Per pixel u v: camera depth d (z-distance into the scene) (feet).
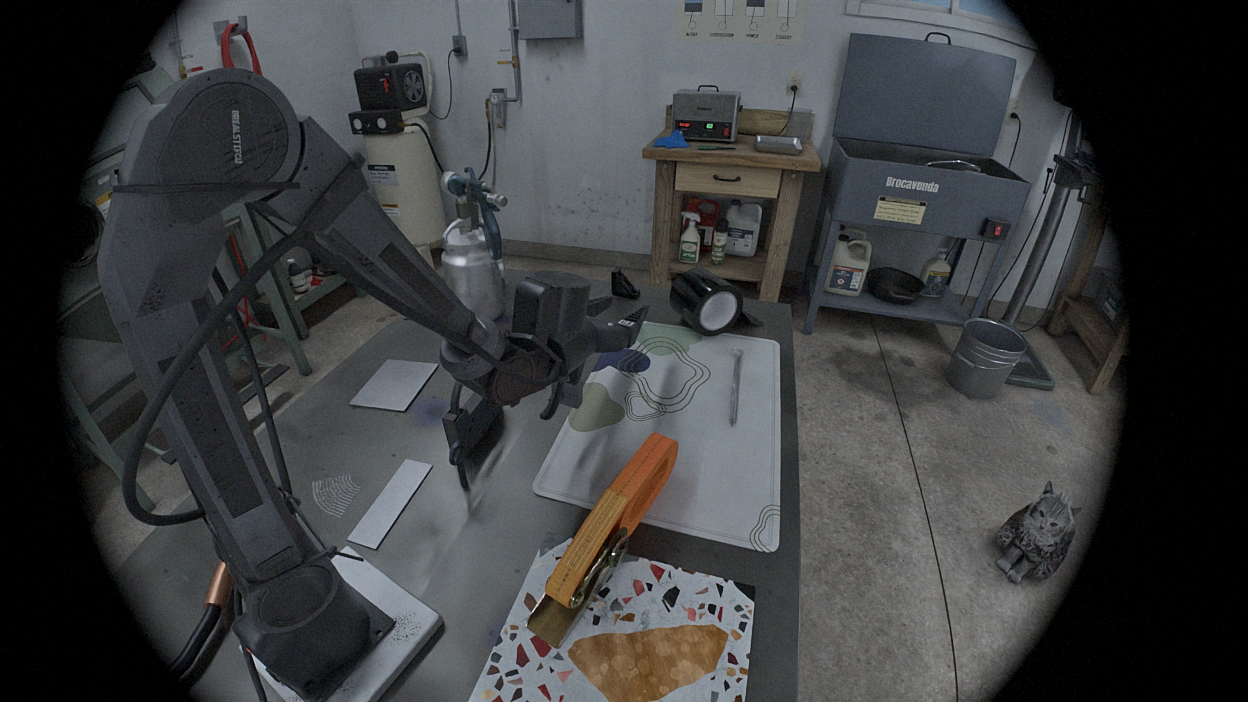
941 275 7.085
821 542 4.486
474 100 8.836
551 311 1.401
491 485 1.752
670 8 6.996
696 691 1.147
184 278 0.625
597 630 1.294
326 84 8.399
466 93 8.802
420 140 8.416
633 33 7.371
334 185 0.719
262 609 0.869
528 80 8.321
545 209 9.688
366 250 0.879
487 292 2.624
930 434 5.627
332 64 8.414
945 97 6.287
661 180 7.010
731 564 1.465
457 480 1.774
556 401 1.520
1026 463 5.105
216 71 0.539
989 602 3.768
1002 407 5.960
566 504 1.676
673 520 1.602
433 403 2.147
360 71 7.760
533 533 1.580
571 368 1.545
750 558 1.479
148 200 0.538
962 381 6.190
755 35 6.841
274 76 7.312
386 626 1.249
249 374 6.985
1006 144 6.427
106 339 4.436
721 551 1.505
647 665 1.209
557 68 8.052
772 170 6.406
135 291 0.581
